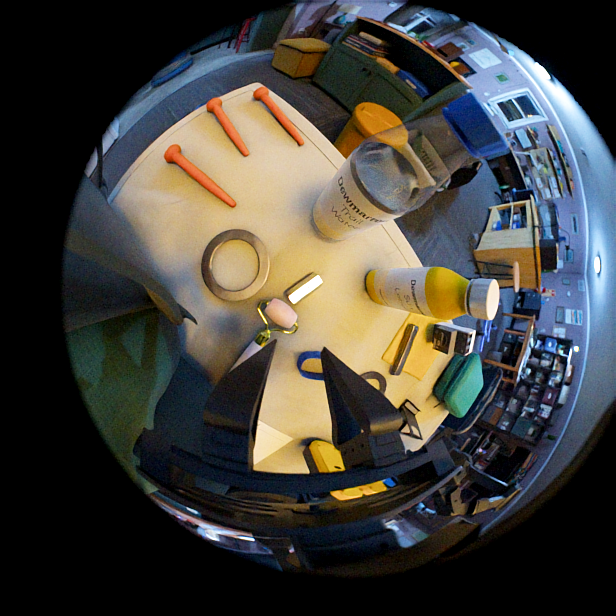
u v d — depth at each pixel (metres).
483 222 1.985
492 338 2.445
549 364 1.619
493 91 0.909
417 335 0.310
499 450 1.403
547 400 1.192
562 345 1.605
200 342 0.153
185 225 0.136
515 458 0.981
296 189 0.196
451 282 0.133
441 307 0.142
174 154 0.092
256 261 0.183
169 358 0.088
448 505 0.104
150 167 0.082
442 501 0.123
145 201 0.094
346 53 0.379
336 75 0.607
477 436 1.991
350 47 0.321
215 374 0.161
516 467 0.792
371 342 0.264
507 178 2.459
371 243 0.252
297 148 0.188
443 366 0.373
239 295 0.172
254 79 0.522
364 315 0.254
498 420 1.746
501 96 0.880
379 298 0.231
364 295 0.252
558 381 1.237
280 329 0.188
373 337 0.265
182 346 0.140
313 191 0.206
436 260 1.437
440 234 1.455
